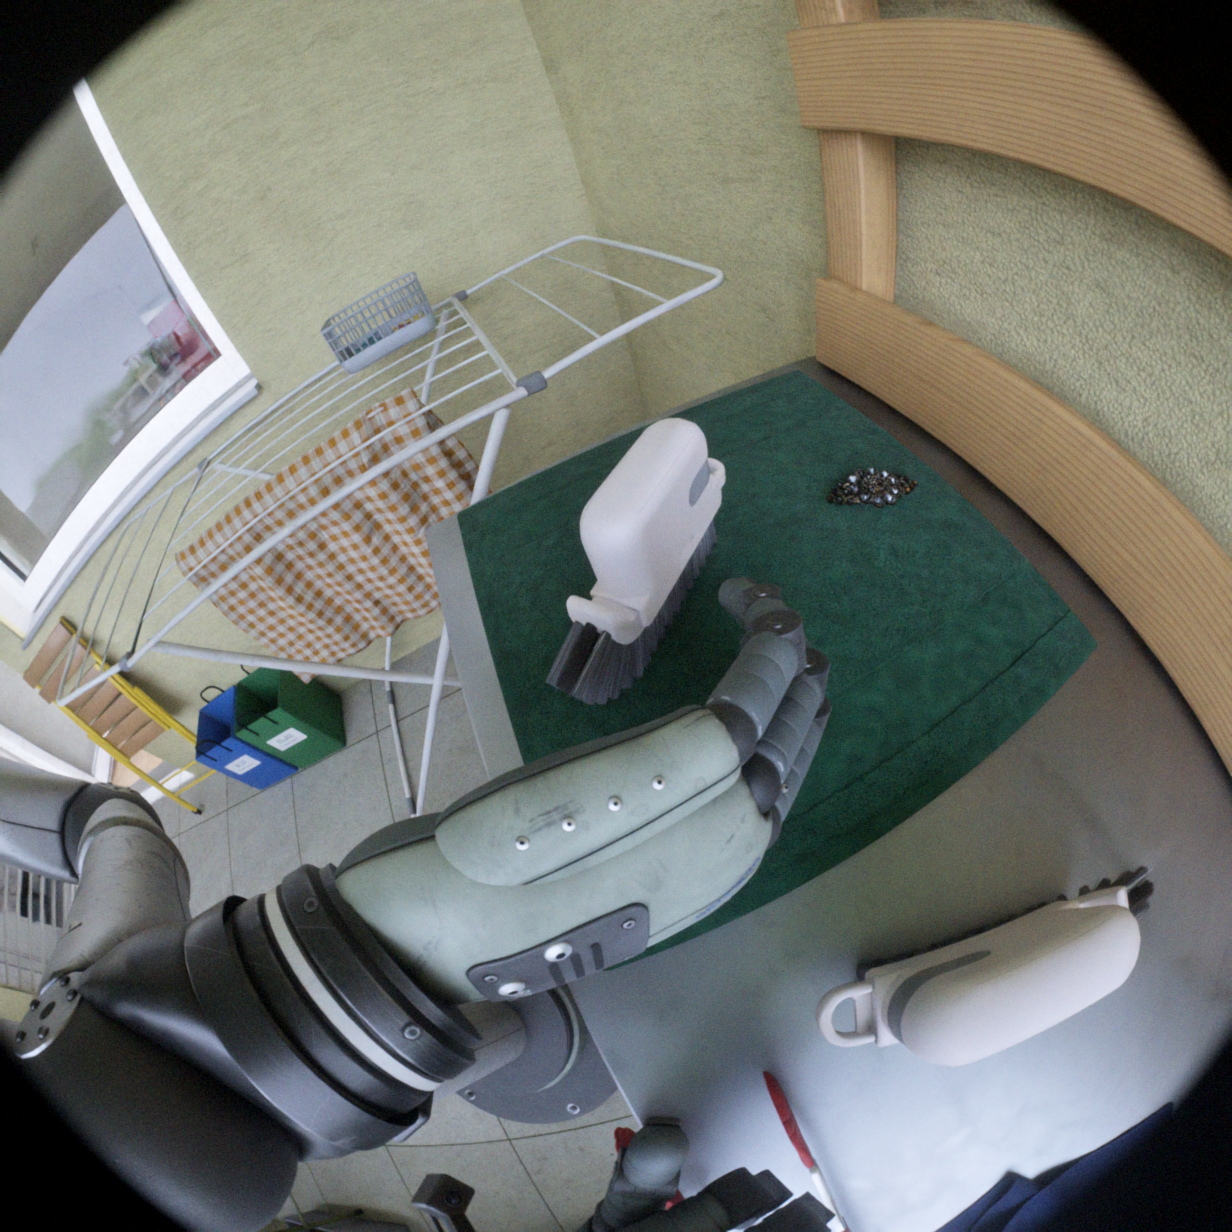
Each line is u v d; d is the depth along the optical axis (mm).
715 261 521
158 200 333
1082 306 156
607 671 216
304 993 53
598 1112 631
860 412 324
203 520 827
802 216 340
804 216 338
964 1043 64
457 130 518
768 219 384
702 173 412
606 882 83
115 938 58
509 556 321
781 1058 132
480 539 338
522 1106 628
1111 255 113
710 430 347
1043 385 223
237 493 836
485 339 527
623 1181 62
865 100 146
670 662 249
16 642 623
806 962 155
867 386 335
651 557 203
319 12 214
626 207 617
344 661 1347
